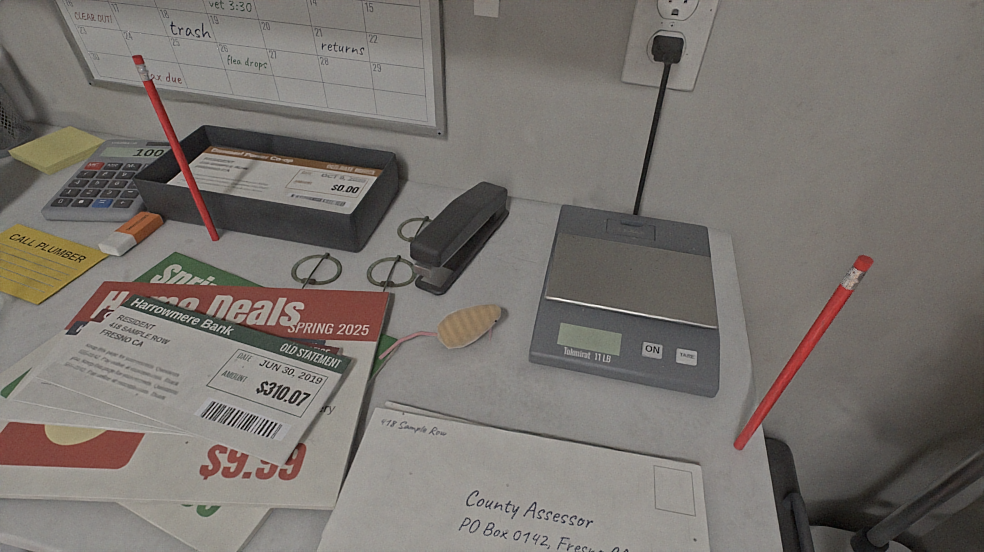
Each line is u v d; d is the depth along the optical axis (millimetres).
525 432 404
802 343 318
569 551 328
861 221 561
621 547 331
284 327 454
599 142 564
